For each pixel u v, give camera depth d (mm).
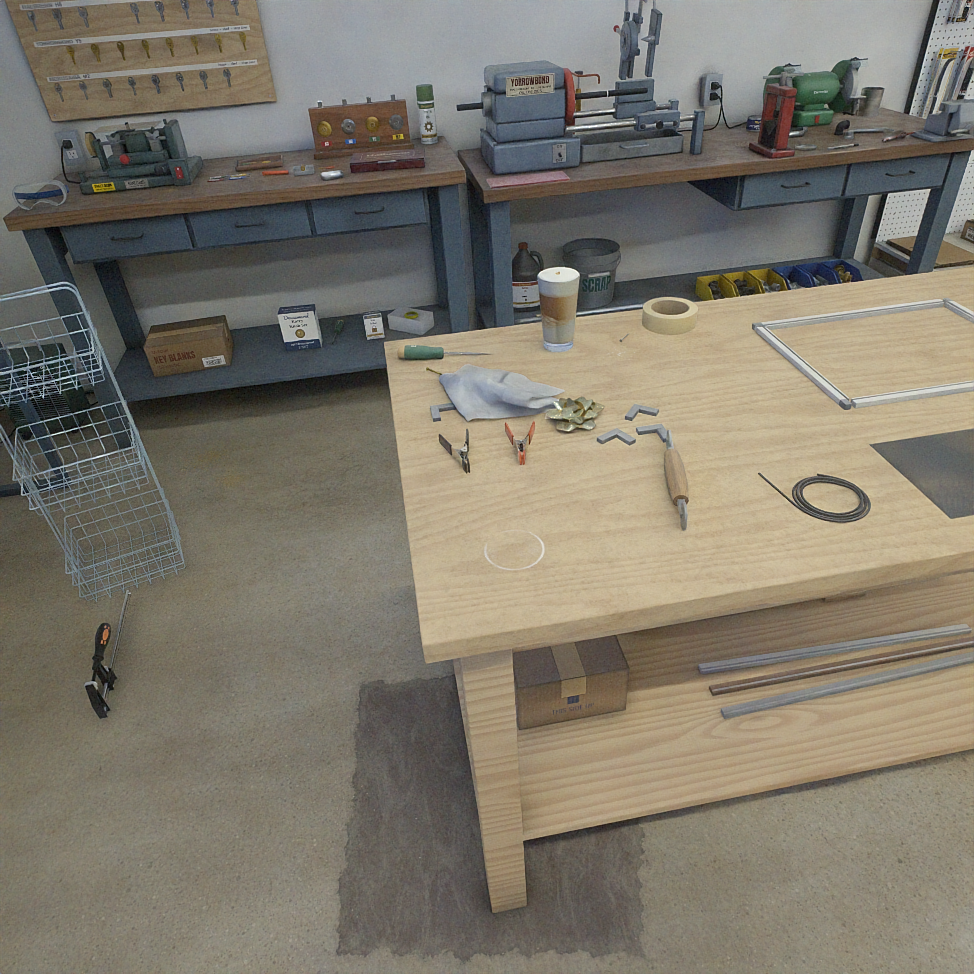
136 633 2053
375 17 2635
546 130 2543
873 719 1382
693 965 1312
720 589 890
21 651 2023
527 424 1223
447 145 2753
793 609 1616
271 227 2463
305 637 2004
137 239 2411
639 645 1559
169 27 2528
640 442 1160
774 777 1299
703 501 1030
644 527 992
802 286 3178
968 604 1599
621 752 1356
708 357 1379
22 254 2898
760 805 1544
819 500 1017
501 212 2521
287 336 2943
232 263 3060
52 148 2702
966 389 1221
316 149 2694
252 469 2688
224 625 2058
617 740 1377
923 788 1554
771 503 1018
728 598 891
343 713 1794
